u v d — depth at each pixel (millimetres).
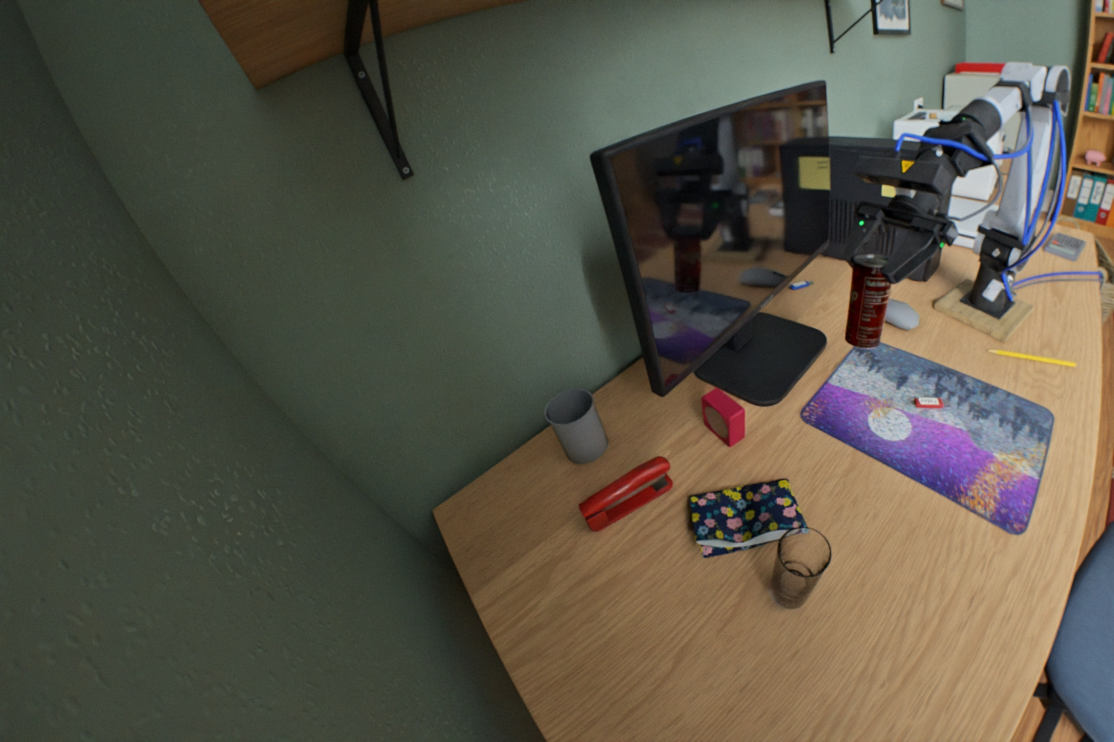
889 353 572
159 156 275
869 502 411
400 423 575
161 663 117
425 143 442
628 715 327
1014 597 255
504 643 426
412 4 301
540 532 543
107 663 90
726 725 292
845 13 798
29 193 137
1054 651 299
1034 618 230
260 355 422
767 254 549
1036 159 361
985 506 336
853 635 311
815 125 518
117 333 206
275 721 156
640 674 357
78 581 99
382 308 497
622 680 358
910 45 1113
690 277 457
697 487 521
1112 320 1016
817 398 561
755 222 501
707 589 409
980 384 454
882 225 422
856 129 1038
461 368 602
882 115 1128
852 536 390
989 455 376
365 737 210
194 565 180
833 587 356
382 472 587
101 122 222
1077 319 444
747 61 675
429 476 642
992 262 489
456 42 405
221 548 214
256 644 187
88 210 207
